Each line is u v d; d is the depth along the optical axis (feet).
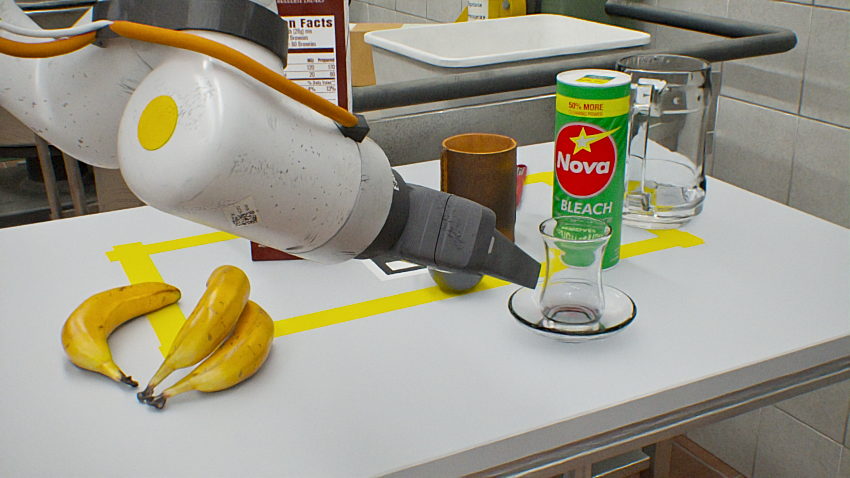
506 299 2.860
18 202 10.711
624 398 2.331
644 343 2.592
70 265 3.139
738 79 6.454
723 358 2.510
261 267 3.105
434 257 1.819
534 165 4.093
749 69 6.358
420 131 4.400
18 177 11.560
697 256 3.148
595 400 2.324
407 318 2.750
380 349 2.578
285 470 2.073
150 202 1.476
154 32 1.464
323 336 2.652
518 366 2.484
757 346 2.569
